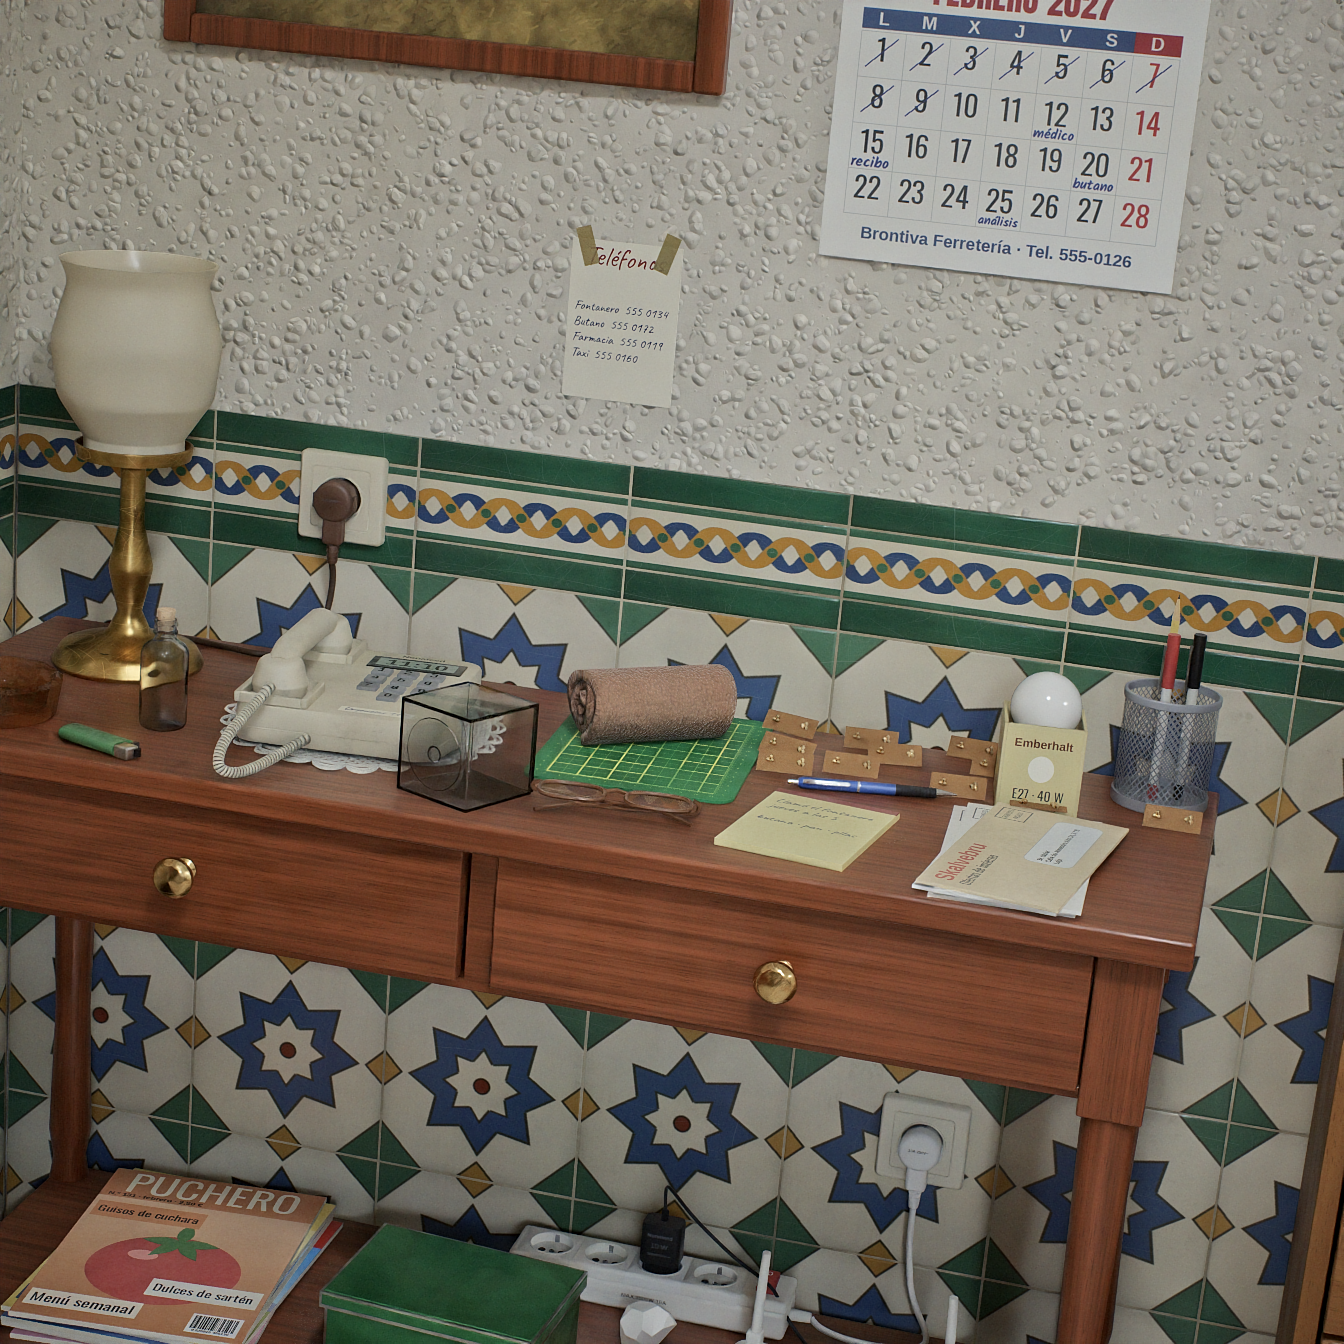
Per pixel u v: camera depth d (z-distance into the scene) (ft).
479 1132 8.330
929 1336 8.011
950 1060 6.514
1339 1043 6.766
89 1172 8.566
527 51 7.363
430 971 6.804
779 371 7.483
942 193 7.229
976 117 7.156
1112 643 7.444
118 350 7.245
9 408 8.041
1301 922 7.515
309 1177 8.524
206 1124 8.567
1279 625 7.318
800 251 7.383
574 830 6.646
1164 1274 7.883
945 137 7.189
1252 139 7.013
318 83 7.603
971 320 7.314
